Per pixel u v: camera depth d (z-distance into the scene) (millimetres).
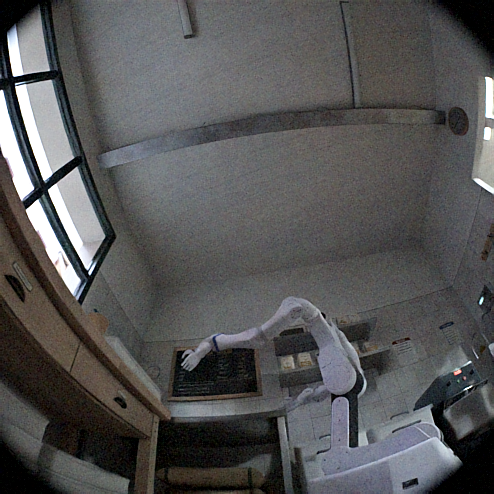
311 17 1826
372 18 1772
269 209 2943
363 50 1986
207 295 3273
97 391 879
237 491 1067
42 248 705
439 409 1276
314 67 2117
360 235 3178
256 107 2339
